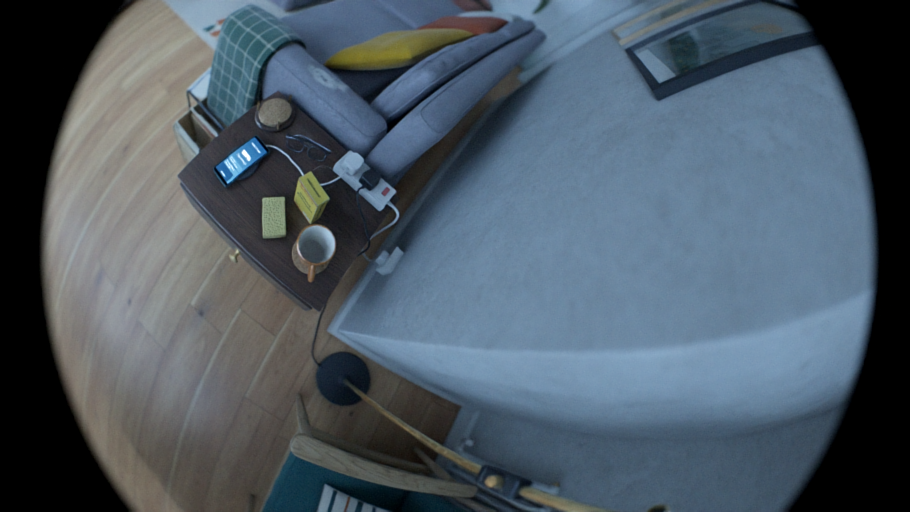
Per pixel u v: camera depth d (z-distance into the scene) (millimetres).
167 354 552
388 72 961
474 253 530
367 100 960
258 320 868
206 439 547
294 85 576
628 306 216
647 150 319
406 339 500
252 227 499
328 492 517
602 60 797
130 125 445
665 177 264
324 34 784
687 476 388
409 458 1090
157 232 609
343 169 636
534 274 355
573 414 503
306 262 494
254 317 860
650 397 254
